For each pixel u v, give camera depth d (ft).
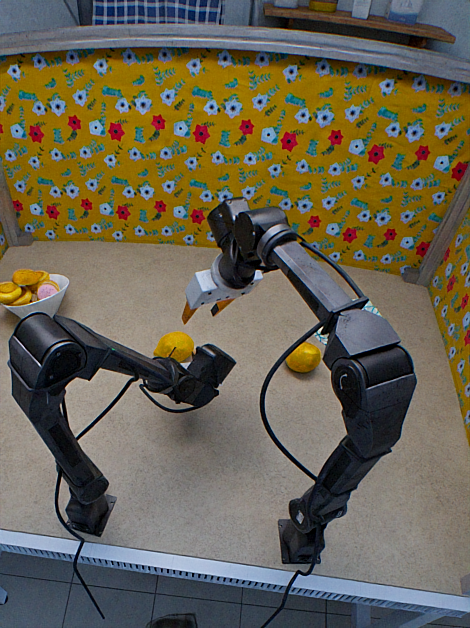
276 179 3.293
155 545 2.736
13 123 3.111
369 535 2.719
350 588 2.593
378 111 2.616
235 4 3.352
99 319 3.613
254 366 3.328
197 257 3.973
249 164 3.218
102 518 2.807
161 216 3.811
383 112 2.613
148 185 3.538
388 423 1.560
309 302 1.588
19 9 3.524
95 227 4.011
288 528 2.595
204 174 3.368
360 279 3.816
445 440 3.013
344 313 1.482
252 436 3.050
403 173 2.988
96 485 2.398
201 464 2.965
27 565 5.589
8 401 3.262
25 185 3.651
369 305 3.407
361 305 1.492
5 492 2.928
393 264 3.773
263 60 2.472
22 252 4.137
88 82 2.772
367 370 1.430
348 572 2.624
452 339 3.300
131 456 3.008
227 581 2.729
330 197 3.335
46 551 2.815
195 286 2.165
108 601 5.367
